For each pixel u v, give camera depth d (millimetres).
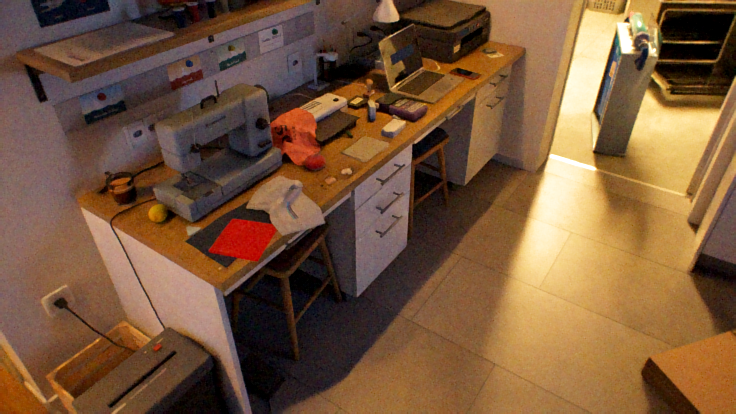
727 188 2156
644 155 3293
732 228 2217
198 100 1908
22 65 1379
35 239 1571
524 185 3013
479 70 2515
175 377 1501
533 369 1980
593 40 5119
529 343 2081
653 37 3078
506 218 2755
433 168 2727
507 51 2733
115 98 1625
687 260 2484
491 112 2854
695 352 1918
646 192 2954
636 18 3162
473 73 2457
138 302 1800
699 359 1893
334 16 2401
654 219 2748
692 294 2301
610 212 2799
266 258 1453
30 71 1395
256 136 1654
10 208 1479
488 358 2021
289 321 1917
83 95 1538
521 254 2520
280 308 1920
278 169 1775
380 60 2546
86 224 1698
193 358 1555
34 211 1539
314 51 2367
